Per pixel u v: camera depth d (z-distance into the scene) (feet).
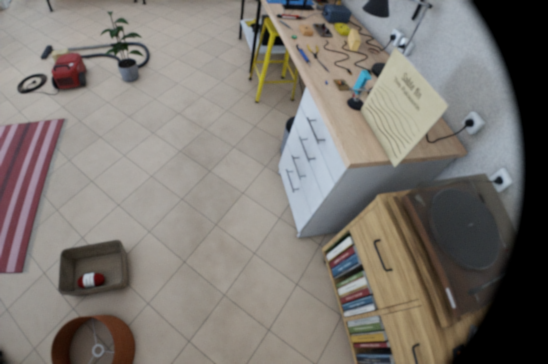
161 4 11.818
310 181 4.454
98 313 4.449
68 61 7.712
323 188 3.998
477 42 2.920
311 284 4.932
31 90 7.920
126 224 5.482
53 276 4.758
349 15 5.182
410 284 2.702
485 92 2.964
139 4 11.797
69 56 7.877
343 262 4.281
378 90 3.237
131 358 3.975
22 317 4.258
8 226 5.253
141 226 5.474
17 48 9.490
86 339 4.180
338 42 4.835
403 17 4.248
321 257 5.249
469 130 3.205
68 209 5.606
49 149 6.532
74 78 7.640
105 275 4.828
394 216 3.010
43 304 4.442
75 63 7.646
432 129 3.562
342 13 5.134
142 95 7.892
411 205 2.733
